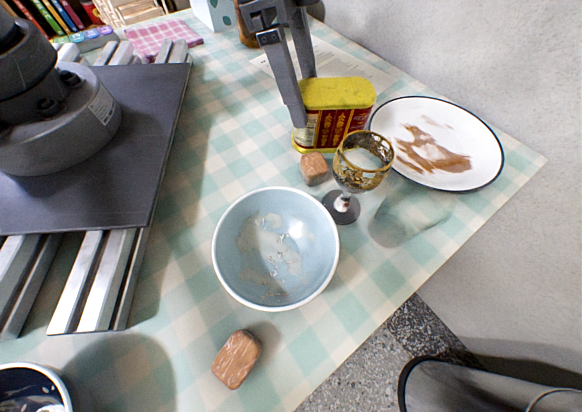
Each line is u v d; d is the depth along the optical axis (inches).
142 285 9.32
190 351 8.19
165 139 10.94
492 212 11.01
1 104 8.28
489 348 26.00
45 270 9.43
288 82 8.78
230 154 12.86
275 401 7.50
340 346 8.26
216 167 12.39
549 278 16.80
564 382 20.21
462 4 13.11
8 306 8.32
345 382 30.74
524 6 11.28
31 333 8.47
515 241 17.47
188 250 10.06
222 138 13.48
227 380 6.92
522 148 13.08
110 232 9.07
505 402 17.43
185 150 13.01
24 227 8.64
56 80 9.45
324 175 11.12
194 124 14.08
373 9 17.39
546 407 15.15
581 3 9.93
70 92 9.94
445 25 14.25
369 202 11.29
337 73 16.77
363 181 7.44
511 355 23.77
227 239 8.76
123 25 33.72
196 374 7.86
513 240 17.56
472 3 12.75
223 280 7.28
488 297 22.38
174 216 10.90
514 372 24.67
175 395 7.57
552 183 13.87
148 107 12.11
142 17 35.18
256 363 8.01
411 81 16.30
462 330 28.39
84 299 7.83
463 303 25.76
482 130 12.85
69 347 8.25
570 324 17.24
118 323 8.13
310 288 7.90
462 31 13.72
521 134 13.90
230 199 11.38
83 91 9.97
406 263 9.77
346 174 7.56
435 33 14.90
